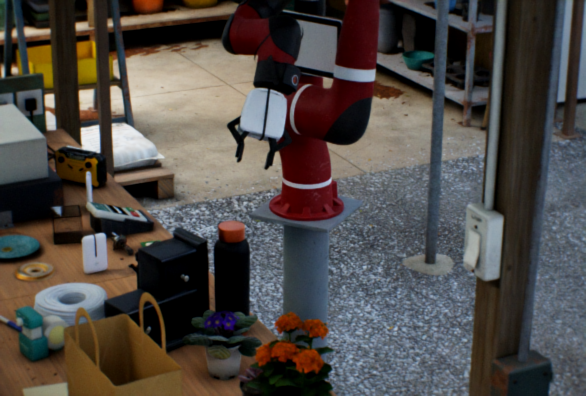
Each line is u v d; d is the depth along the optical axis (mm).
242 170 6590
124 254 3336
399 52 8230
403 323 5005
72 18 4191
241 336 2686
